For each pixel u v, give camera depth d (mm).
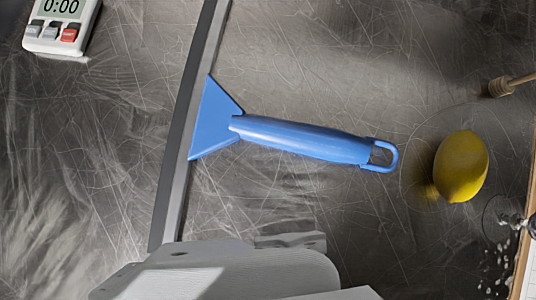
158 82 290
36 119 282
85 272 280
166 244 92
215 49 283
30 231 278
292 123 277
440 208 300
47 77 284
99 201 283
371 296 63
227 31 295
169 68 291
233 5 296
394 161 281
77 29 268
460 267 299
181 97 284
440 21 308
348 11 302
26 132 281
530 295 299
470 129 305
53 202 281
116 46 289
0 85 281
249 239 290
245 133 277
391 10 305
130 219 285
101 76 287
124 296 71
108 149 286
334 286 74
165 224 277
